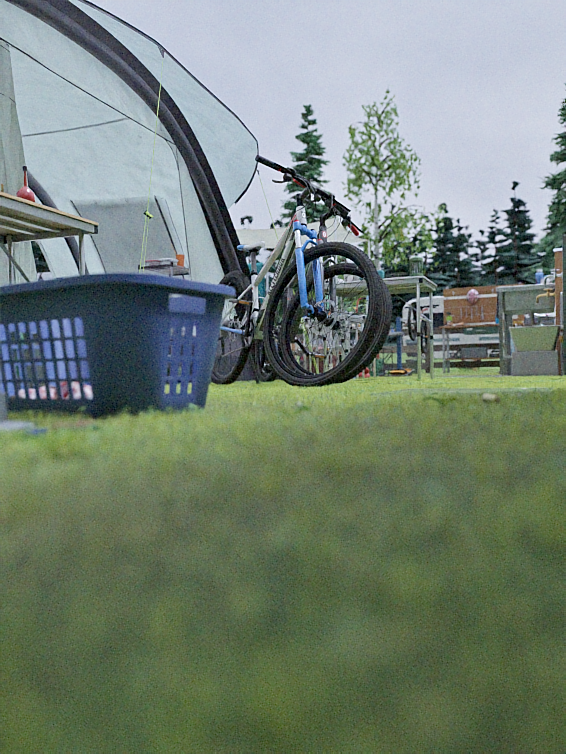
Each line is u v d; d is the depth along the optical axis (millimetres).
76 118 5129
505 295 6305
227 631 212
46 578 272
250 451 693
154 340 1253
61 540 334
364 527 348
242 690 173
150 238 5877
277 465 531
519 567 275
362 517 372
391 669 183
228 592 249
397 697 168
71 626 220
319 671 183
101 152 5442
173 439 836
